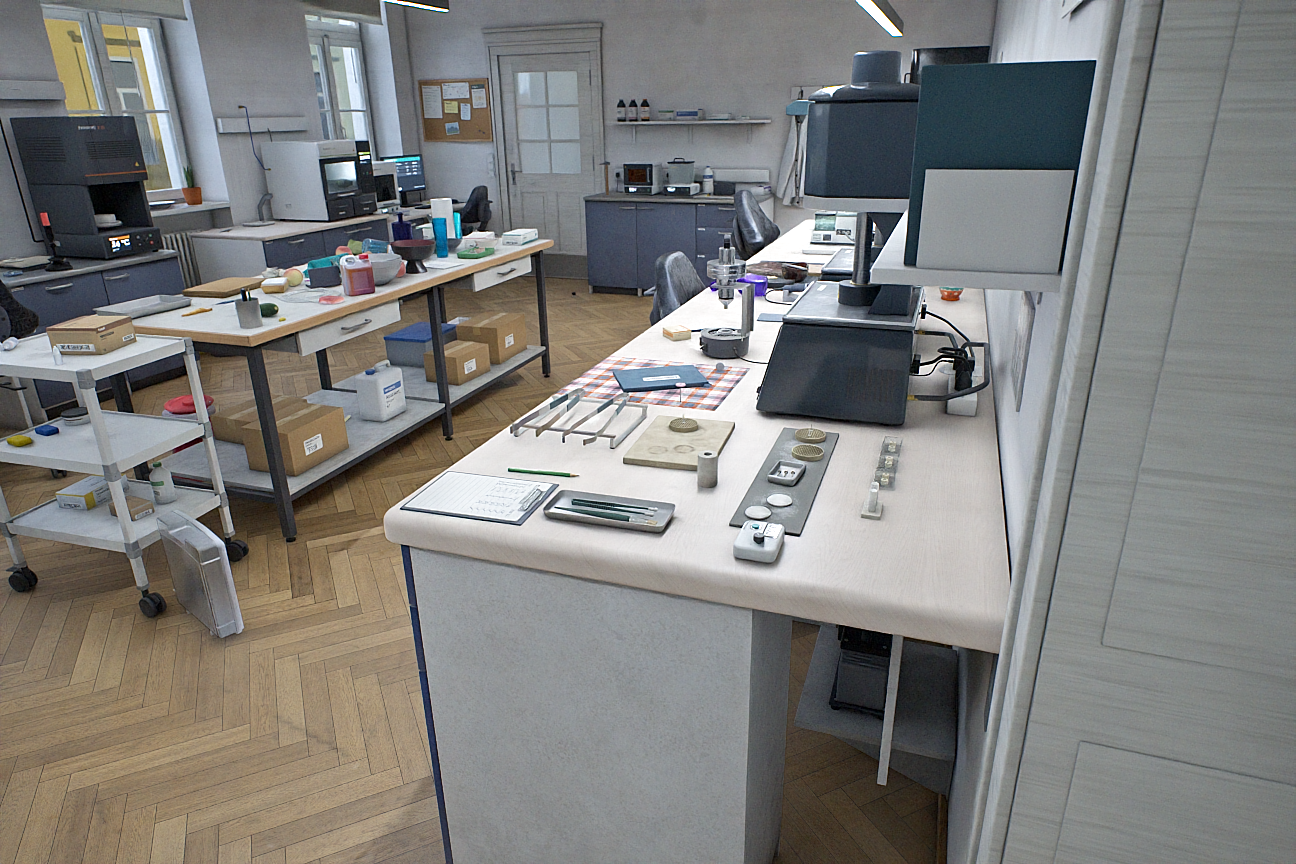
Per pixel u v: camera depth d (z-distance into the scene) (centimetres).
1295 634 74.8
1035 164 87.9
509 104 791.6
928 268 94.4
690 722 131.9
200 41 589.3
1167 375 71.0
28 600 287.7
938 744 183.1
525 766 148.7
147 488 309.6
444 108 814.8
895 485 144.6
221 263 595.7
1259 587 74.4
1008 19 373.9
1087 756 86.0
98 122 468.4
